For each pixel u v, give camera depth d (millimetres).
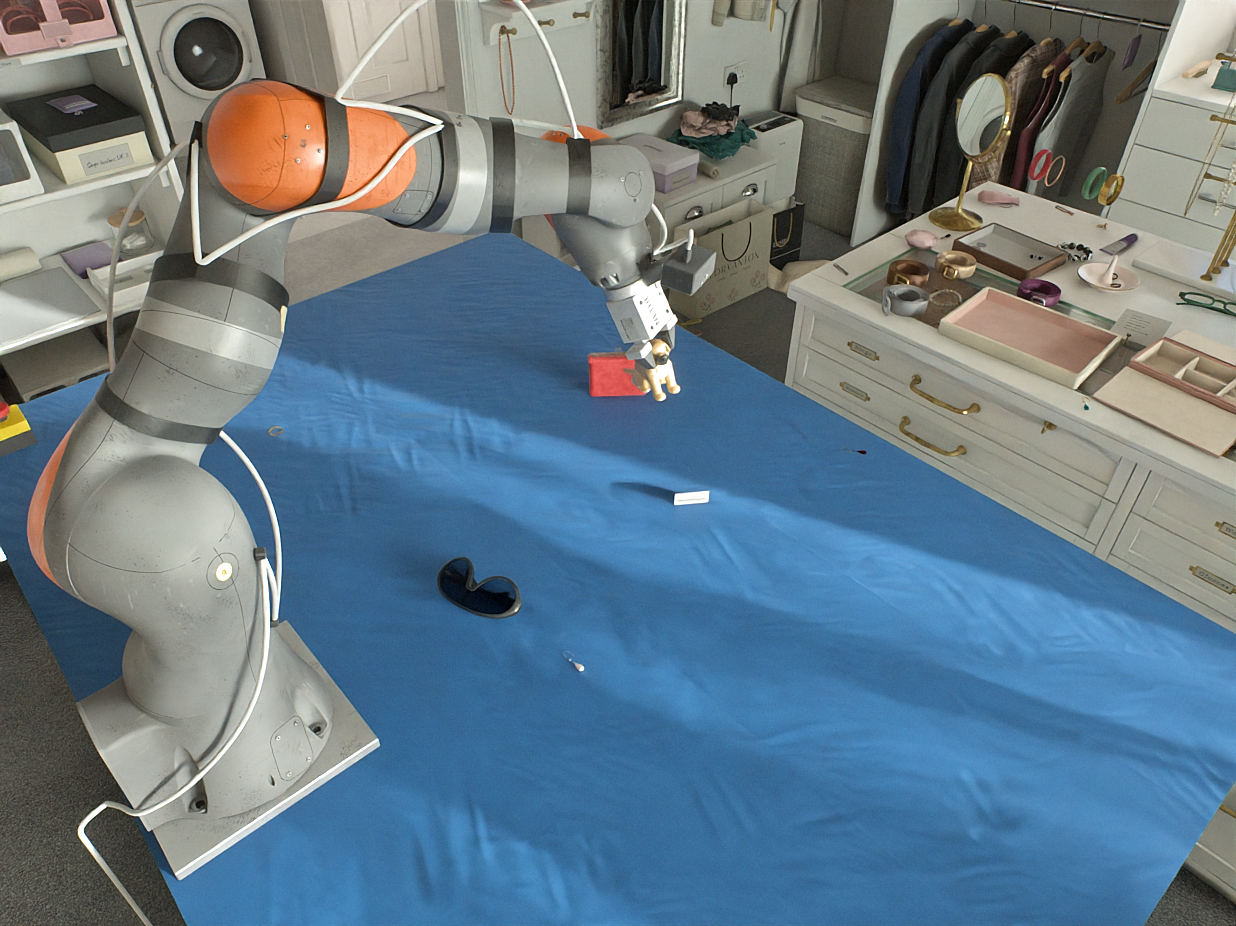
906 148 3650
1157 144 2920
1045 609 1332
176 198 2181
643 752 1152
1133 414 1513
